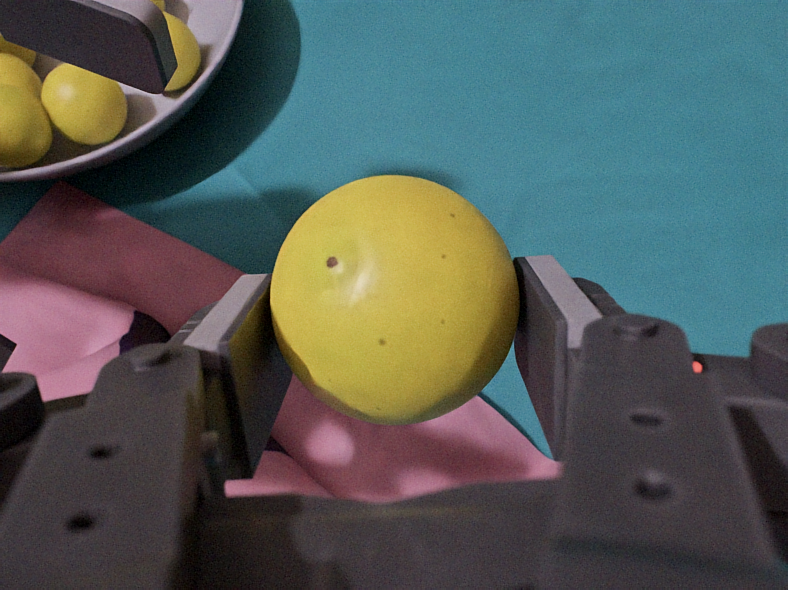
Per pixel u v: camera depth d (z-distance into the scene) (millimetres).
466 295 94
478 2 418
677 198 342
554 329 85
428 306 91
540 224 341
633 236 333
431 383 96
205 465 64
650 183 347
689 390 52
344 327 92
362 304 90
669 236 332
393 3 424
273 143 379
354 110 385
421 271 91
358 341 92
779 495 71
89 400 69
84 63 132
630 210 340
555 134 366
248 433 92
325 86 395
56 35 126
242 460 91
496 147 365
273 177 367
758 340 71
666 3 406
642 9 405
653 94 374
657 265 325
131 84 134
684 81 377
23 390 73
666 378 54
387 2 425
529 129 369
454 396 101
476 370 99
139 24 116
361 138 375
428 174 360
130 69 129
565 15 407
